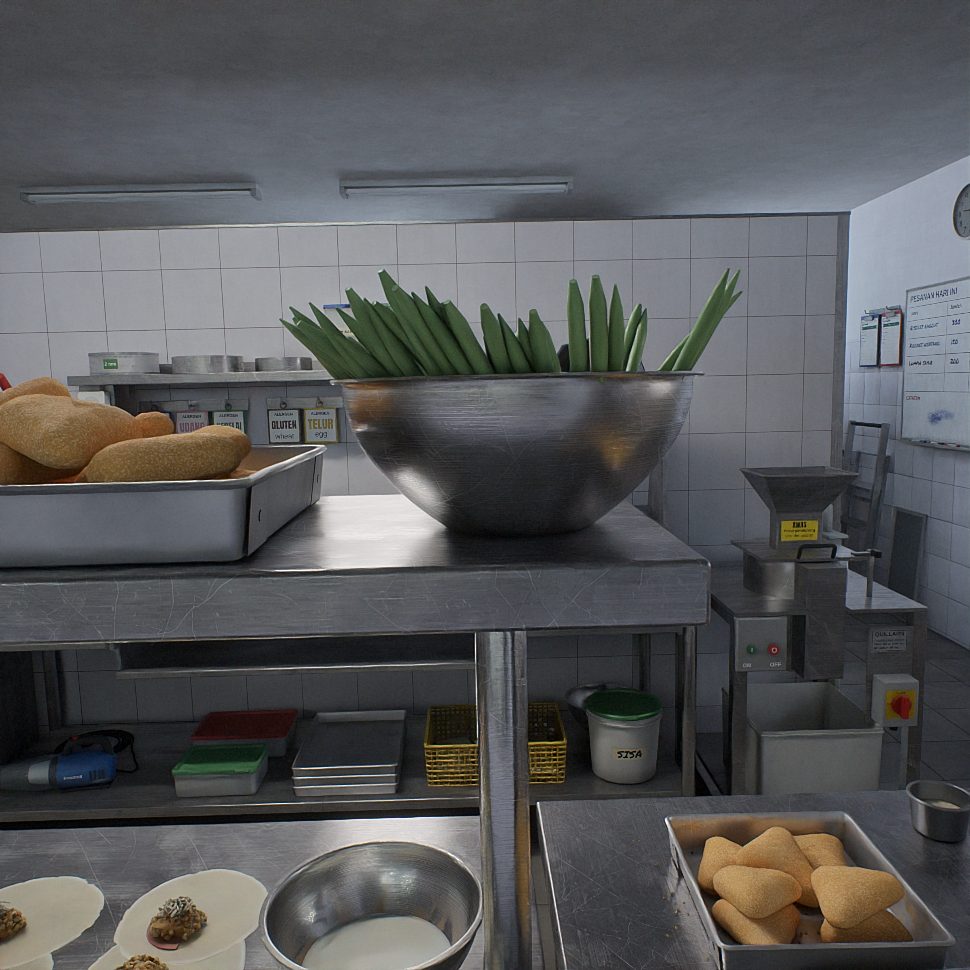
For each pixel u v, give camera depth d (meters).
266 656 2.366
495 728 0.493
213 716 2.761
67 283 2.742
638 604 0.416
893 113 3.355
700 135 3.593
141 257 2.735
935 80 2.991
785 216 2.758
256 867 0.976
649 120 3.371
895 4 2.372
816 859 0.890
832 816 0.963
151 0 2.242
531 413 0.422
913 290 4.519
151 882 0.951
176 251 2.735
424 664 2.269
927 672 3.818
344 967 0.766
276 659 2.338
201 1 2.254
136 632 0.414
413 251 2.749
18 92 2.895
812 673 2.297
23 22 2.355
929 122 3.486
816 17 2.445
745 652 2.237
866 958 0.744
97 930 0.868
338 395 2.805
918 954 0.743
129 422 0.501
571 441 0.432
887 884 0.788
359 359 0.440
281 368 2.563
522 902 0.511
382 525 0.542
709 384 2.823
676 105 3.196
